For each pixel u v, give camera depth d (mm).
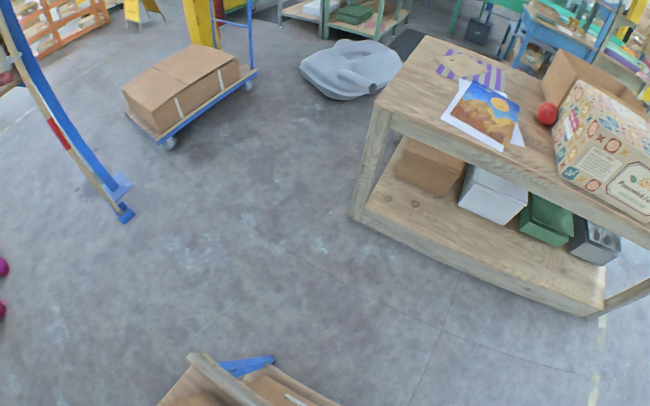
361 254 1155
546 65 2524
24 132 1497
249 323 891
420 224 1087
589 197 535
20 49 569
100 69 2265
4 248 791
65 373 506
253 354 799
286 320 917
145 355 702
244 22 3111
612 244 794
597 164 496
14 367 383
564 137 633
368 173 999
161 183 1343
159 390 611
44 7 2269
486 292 999
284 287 1021
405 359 807
